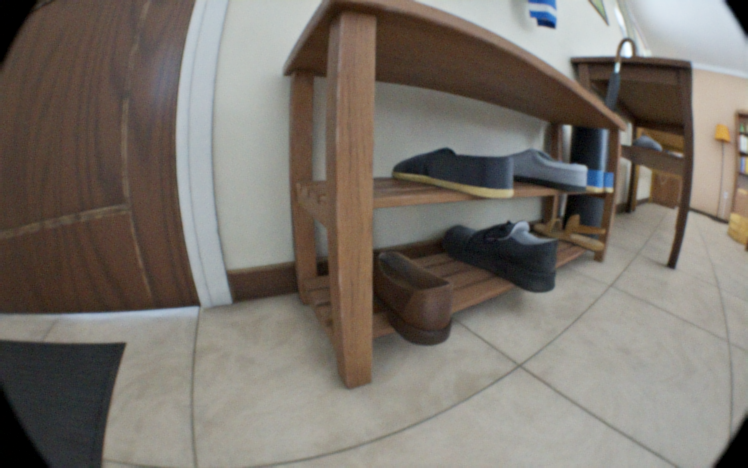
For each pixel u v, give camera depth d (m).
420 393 0.311
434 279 0.376
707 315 0.277
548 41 0.737
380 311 0.416
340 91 0.218
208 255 0.449
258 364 0.344
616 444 0.147
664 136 1.569
